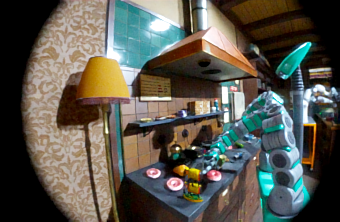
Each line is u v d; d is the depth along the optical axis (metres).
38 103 0.583
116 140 0.874
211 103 1.729
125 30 0.935
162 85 1.140
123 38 0.925
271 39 3.158
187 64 1.052
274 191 0.527
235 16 2.363
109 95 0.596
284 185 0.504
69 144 0.686
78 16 0.713
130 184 0.888
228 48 1.073
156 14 1.133
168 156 1.181
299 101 0.668
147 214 0.767
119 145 0.892
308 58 4.646
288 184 0.493
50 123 0.623
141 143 0.993
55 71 0.642
